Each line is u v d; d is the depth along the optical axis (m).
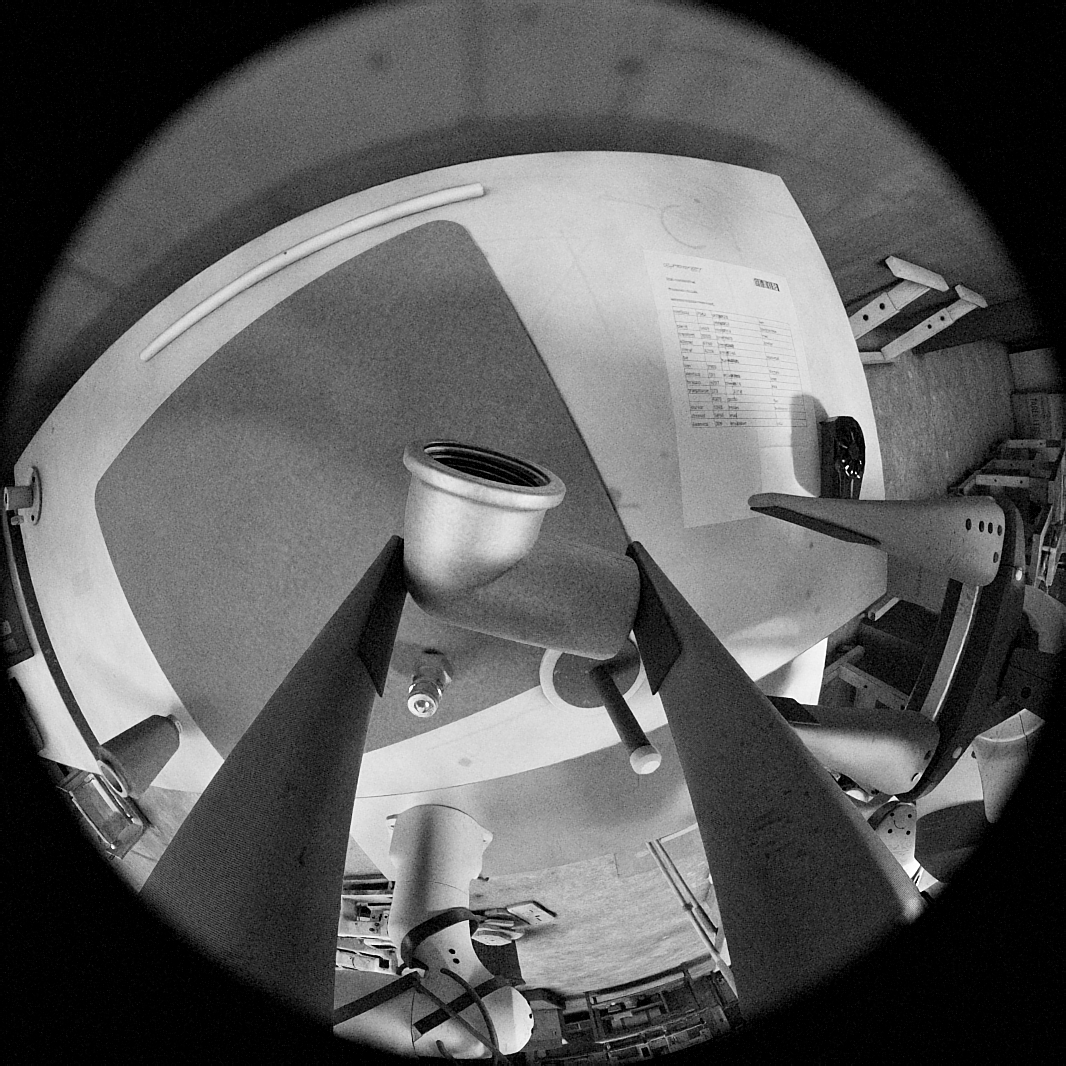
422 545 0.085
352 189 0.220
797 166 0.237
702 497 0.265
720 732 0.057
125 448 0.198
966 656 0.074
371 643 0.074
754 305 0.253
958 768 0.090
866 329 0.743
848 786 1.413
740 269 0.248
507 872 0.490
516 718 0.270
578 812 0.482
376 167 0.204
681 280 0.244
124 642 0.218
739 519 0.271
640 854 1.283
